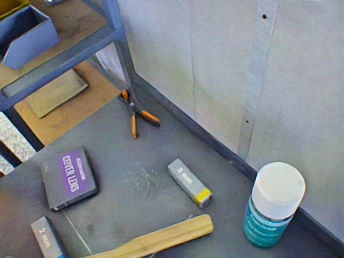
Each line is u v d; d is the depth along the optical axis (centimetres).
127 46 99.1
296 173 42.9
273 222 45.7
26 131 91.3
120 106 78.4
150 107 77.3
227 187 63.9
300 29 50.1
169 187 65.0
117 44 97.5
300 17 48.8
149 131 73.3
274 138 74.0
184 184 61.9
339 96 52.1
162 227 60.5
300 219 57.8
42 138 119.6
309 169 70.7
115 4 87.0
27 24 92.6
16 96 82.0
